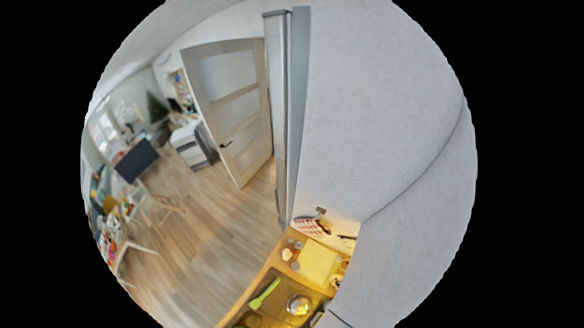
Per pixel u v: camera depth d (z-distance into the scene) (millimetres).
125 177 1944
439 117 103
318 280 656
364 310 118
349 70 155
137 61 1437
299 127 314
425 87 97
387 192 259
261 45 1284
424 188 155
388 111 160
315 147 298
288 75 242
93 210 842
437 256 58
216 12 1003
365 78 150
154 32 668
